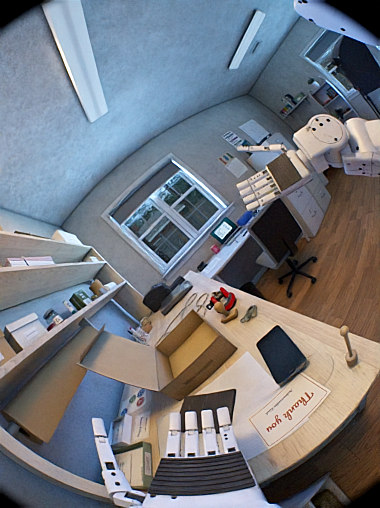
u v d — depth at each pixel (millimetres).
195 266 2214
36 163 856
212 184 2228
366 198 1024
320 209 1774
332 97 896
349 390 87
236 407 229
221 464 54
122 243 2092
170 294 1347
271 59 995
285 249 1272
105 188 2042
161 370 472
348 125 109
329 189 1984
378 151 78
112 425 368
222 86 1658
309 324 258
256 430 150
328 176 2231
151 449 215
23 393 155
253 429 156
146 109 1378
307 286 1376
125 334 1280
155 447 220
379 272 615
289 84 1375
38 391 195
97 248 2049
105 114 985
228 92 1946
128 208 2096
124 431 306
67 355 403
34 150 728
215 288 841
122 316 1537
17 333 262
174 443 101
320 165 203
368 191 1006
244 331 423
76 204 1951
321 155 179
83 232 2017
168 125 2041
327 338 196
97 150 1449
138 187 2073
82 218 2010
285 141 1700
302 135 185
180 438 111
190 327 649
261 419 166
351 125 101
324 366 161
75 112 755
